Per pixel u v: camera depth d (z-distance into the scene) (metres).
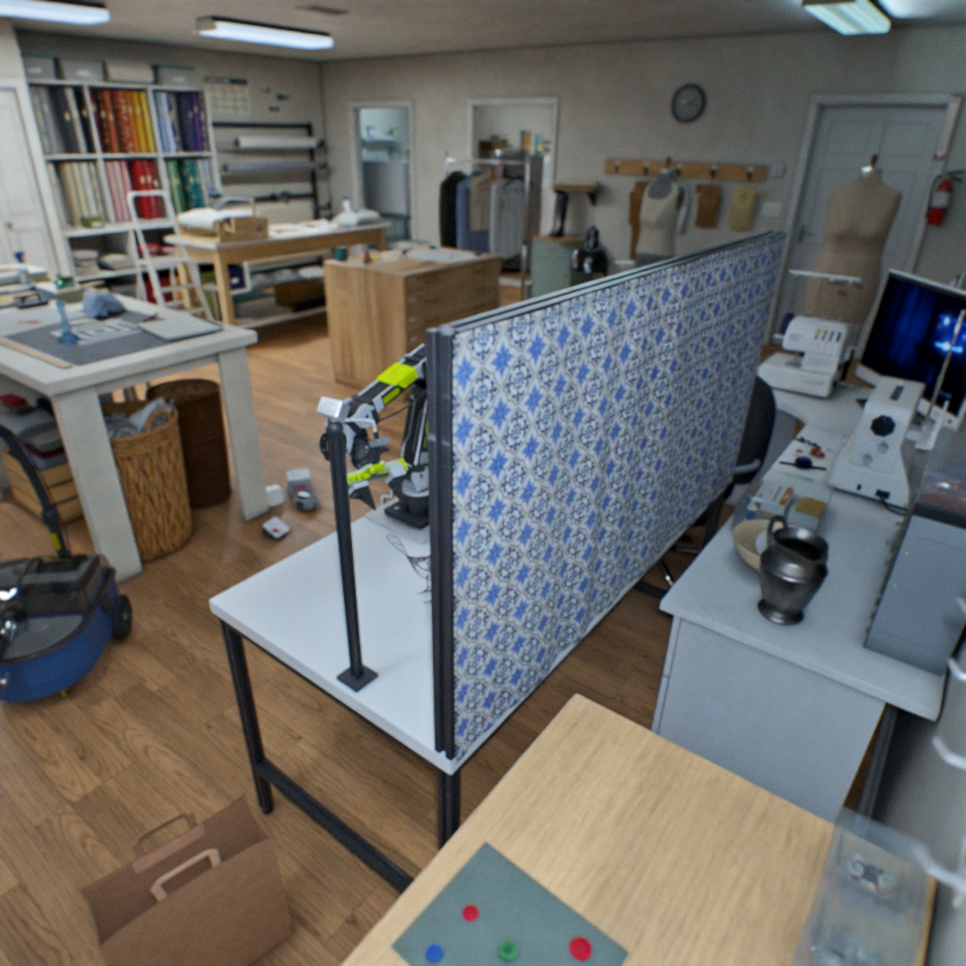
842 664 1.399
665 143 6.234
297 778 1.991
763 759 1.621
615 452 1.312
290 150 8.374
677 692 1.708
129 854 1.765
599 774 0.960
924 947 0.751
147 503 2.870
